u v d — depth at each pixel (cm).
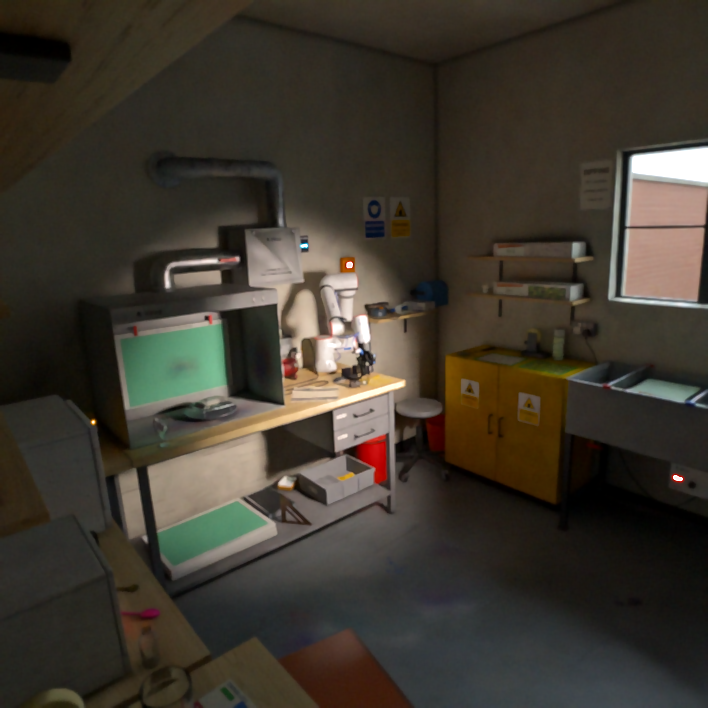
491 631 230.2
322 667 160.8
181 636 116.3
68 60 12.9
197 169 265.8
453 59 370.9
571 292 312.8
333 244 348.7
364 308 375.1
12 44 12.1
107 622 100.3
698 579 255.1
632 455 321.1
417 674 209.1
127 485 283.0
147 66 15.2
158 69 15.5
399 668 212.6
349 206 352.5
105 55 14.0
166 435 237.1
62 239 244.7
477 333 398.9
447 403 374.4
